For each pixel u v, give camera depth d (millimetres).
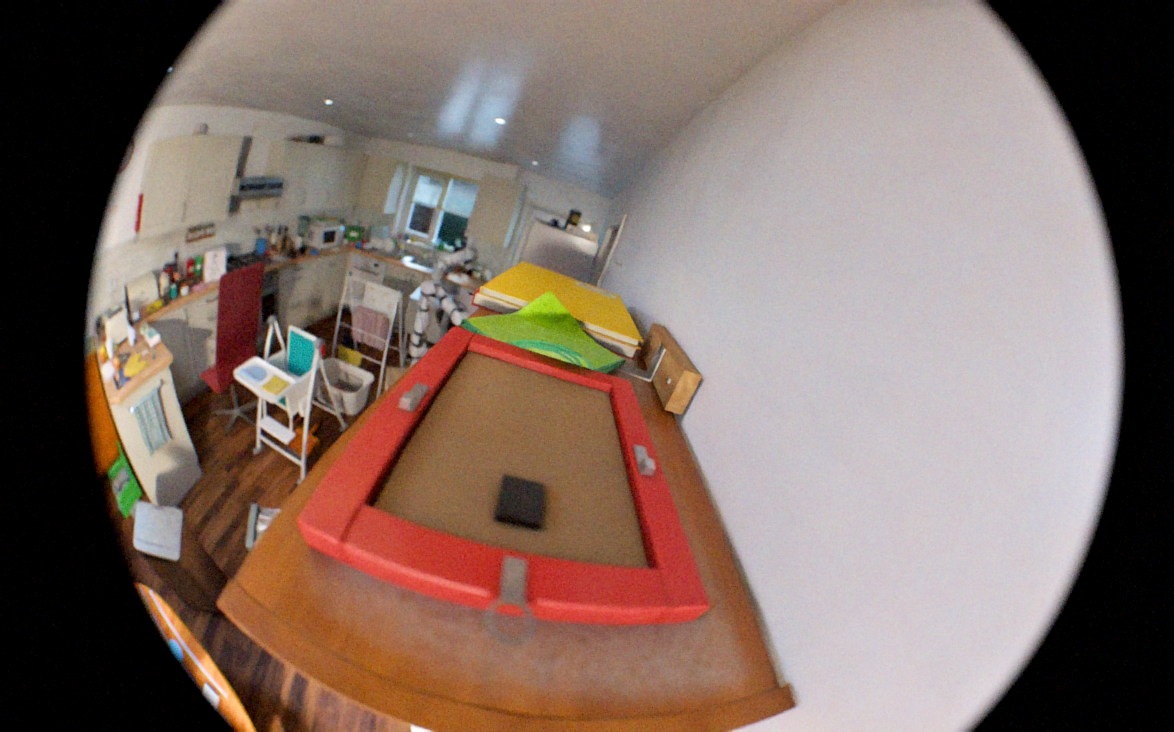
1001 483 50
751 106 405
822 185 221
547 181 3632
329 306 3111
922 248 119
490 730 58
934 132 96
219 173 889
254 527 552
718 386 317
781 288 258
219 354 1011
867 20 122
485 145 2431
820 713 68
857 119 173
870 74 145
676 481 251
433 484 147
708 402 326
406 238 3749
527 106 1145
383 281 3377
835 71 195
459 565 108
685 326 449
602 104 925
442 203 3711
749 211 350
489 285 443
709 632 129
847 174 189
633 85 711
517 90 966
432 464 159
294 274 2273
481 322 369
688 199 618
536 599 108
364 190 3128
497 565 115
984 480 60
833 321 188
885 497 112
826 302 199
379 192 3174
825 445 167
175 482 514
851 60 167
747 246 336
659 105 789
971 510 62
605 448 239
